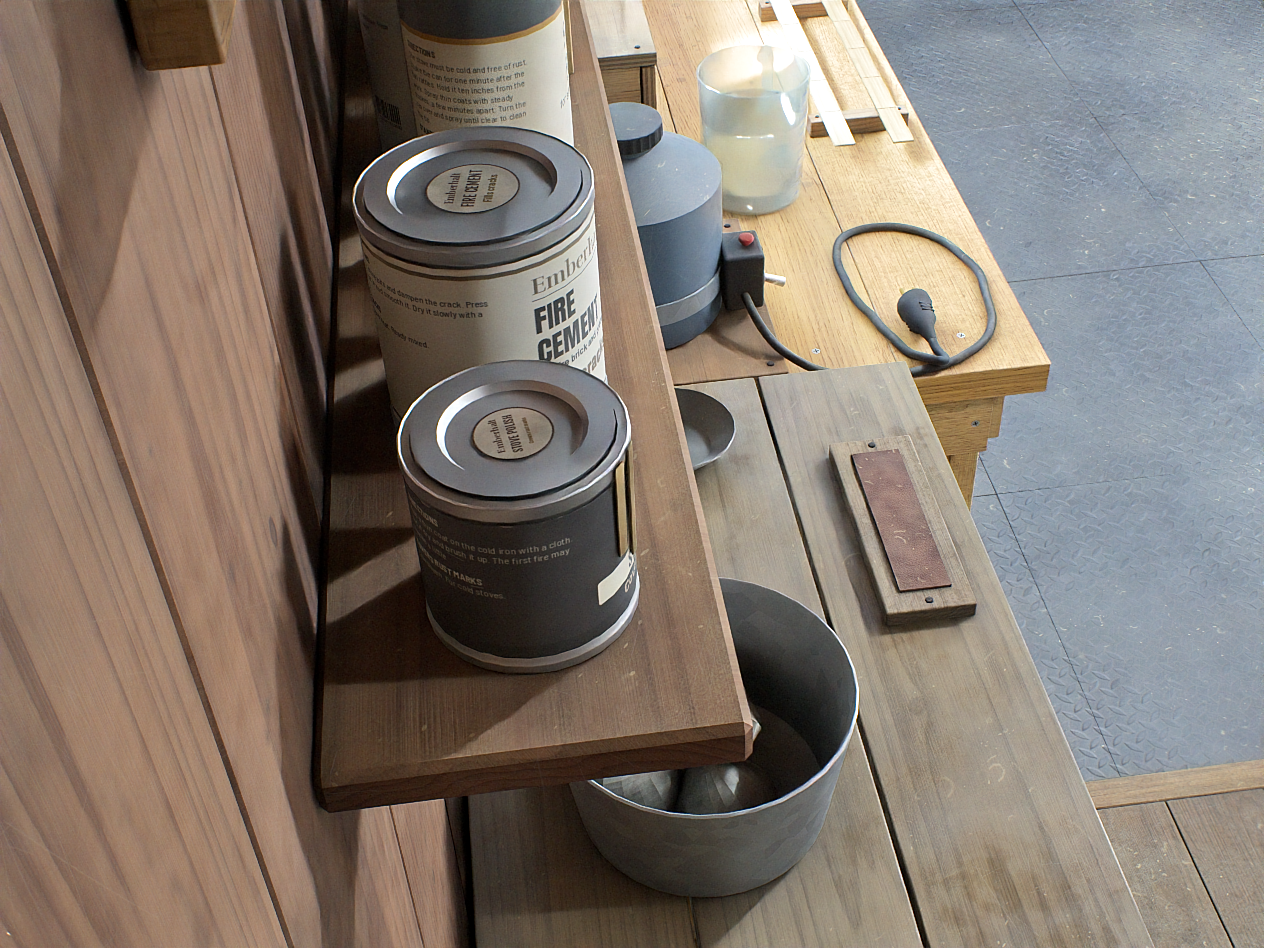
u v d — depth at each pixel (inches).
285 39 24.52
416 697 19.71
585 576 19.14
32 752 9.14
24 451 9.62
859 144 72.13
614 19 66.21
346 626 20.69
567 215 20.98
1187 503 101.32
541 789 41.73
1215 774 85.03
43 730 9.38
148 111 14.17
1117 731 87.55
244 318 17.95
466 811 46.13
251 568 16.63
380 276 21.39
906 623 45.71
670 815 35.69
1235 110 139.57
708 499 50.13
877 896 38.82
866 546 47.43
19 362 9.72
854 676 38.58
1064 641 92.77
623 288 26.36
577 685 19.75
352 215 28.48
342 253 27.53
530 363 20.08
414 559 21.60
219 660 14.53
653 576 21.16
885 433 52.24
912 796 41.06
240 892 14.30
